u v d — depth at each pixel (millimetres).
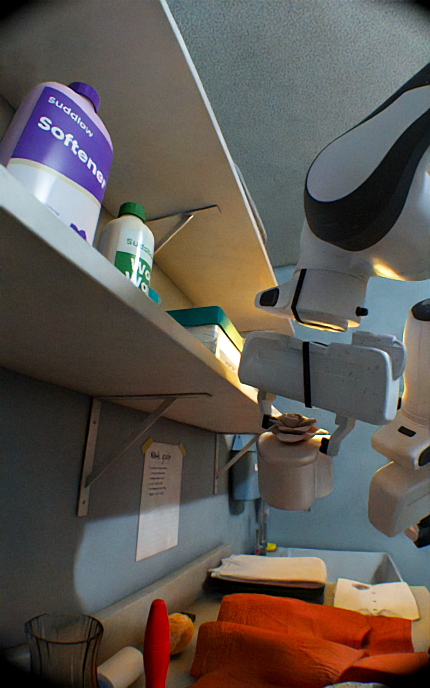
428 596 784
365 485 1551
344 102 1107
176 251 783
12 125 275
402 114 229
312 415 1748
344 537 1501
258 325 1178
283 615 612
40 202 164
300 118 1181
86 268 196
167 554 762
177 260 818
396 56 931
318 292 361
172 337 295
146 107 453
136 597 596
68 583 473
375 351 329
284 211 1655
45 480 464
